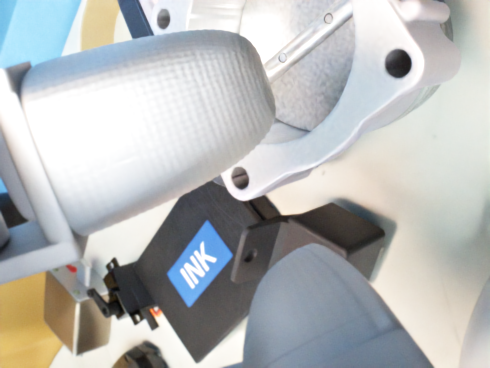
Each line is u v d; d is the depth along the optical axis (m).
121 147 0.062
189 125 0.066
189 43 0.070
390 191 0.212
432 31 0.147
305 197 0.237
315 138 0.145
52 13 0.356
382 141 0.216
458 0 0.201
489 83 0.192
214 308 0.243
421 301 0.198
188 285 0.254
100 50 0.070
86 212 0.061
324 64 0.174
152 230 0.300
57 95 0.061
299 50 0.177
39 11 0.347
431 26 0.148
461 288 0.189
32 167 0.060
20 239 0.065
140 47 0.068
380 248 0.199
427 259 0.199
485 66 0.193
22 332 0.315
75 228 0.061
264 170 0.154
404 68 0.143
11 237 0.067
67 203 0.060
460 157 0.196
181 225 0.260
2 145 0.070
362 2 0.139
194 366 0.273
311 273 0.053
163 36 0.072
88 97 0.062
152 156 0.064
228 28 0.191
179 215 0.261
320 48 0.176
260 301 0.052
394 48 0.133
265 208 0.241
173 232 0.263
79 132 0.061
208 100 0.068
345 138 0.139
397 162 0.211
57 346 0.353
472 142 0.193
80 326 0.301
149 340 0.298
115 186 0.062
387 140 0.215
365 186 0.219
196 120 0.067
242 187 0.161
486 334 0.156
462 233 0.192
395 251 0.208
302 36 0.177
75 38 0.363
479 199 0.189
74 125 0.061
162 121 0.065
